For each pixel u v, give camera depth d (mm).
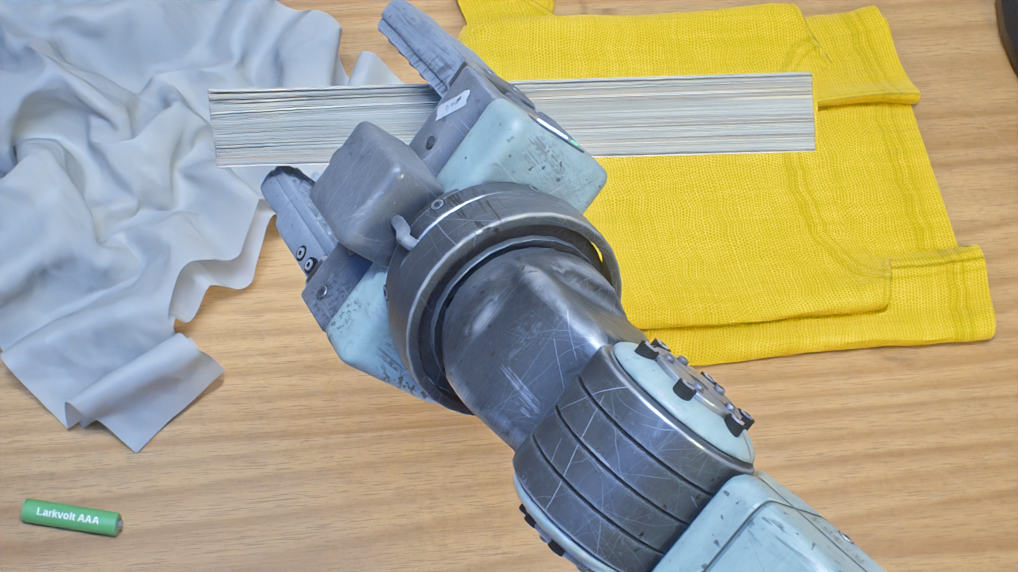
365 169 422
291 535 769
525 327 378
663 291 828
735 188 874
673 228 857
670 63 912
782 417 814
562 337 373
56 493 773
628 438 345
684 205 865
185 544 764
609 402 348
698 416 346
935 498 796
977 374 833
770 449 805
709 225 860
